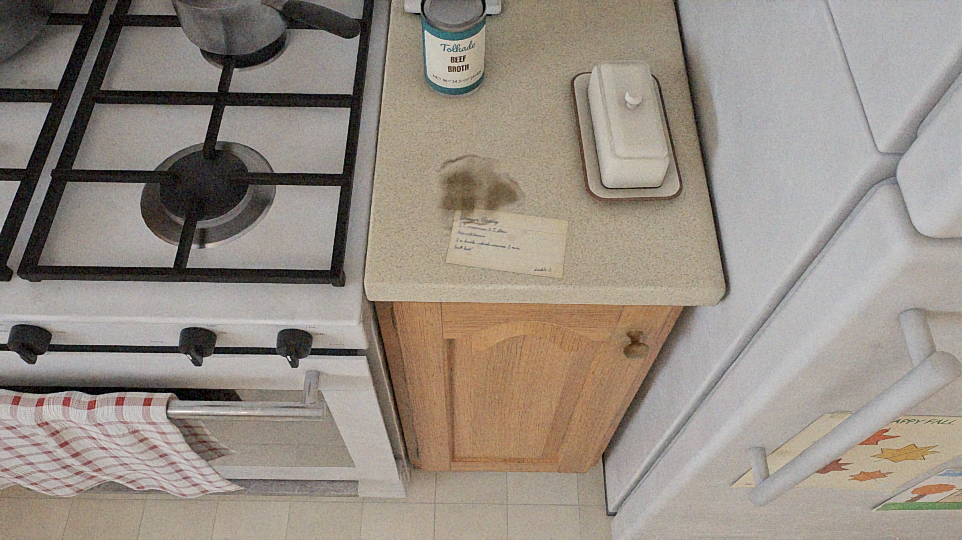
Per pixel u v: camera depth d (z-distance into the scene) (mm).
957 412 741
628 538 1321
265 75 987
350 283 829
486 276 799
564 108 922
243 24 916
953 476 940
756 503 832
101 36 1019
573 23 999
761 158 722
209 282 810
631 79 865
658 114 845
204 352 841
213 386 959
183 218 850
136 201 881
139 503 1561
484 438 1295
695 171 875
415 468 1602
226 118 948
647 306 859
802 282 633
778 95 684
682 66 961
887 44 505
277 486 1356
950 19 438
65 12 1042
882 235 507
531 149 888
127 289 822
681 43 1006
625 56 969
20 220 842
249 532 1534
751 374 739
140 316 805
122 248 848
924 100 470
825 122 592
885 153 521
